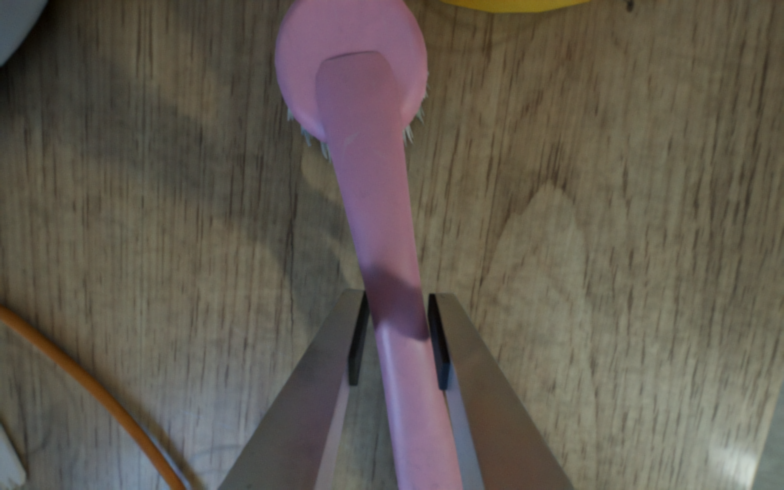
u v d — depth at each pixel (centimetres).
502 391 5.7
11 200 11.7
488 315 11.8
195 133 11.2
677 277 11.5
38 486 13.1
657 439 12.3
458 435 5.7
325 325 7.7
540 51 10.6
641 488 12.5
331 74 7.4
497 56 10.7
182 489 12.6
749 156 10.9
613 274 11.5
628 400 12.1
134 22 10.8
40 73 11.1
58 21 10.8
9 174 11.5
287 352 12.2
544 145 11.0
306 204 11.4
